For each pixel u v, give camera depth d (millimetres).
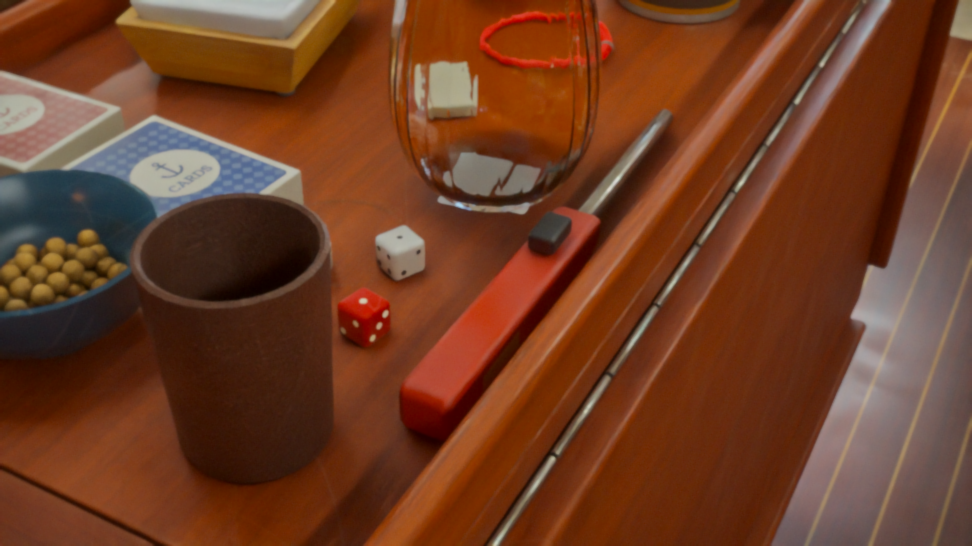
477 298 453
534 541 406
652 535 567
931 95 1036
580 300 436
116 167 524
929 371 1565
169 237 387
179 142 542
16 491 397
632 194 548
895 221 1117
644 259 483
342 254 507
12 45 624
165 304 351
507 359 443
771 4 717
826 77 681
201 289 406
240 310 349
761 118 606
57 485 400
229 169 524
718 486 711
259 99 614
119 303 433
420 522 353
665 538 601
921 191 1914
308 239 391
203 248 399
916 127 1057
